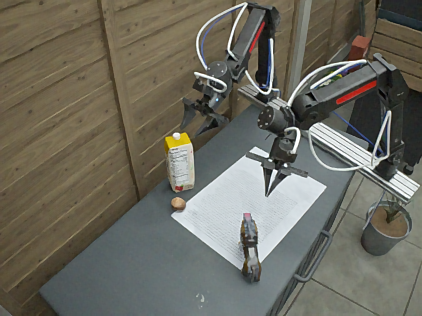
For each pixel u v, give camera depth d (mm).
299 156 1201
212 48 1254
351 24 2768
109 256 914
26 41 665
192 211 1029
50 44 723
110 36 832
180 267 890
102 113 947
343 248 1538
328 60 2609
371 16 2688
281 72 1905
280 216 1008
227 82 999
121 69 913
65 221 996
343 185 1093
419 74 1479
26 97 723
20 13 628
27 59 691
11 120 717
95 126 941
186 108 1029
